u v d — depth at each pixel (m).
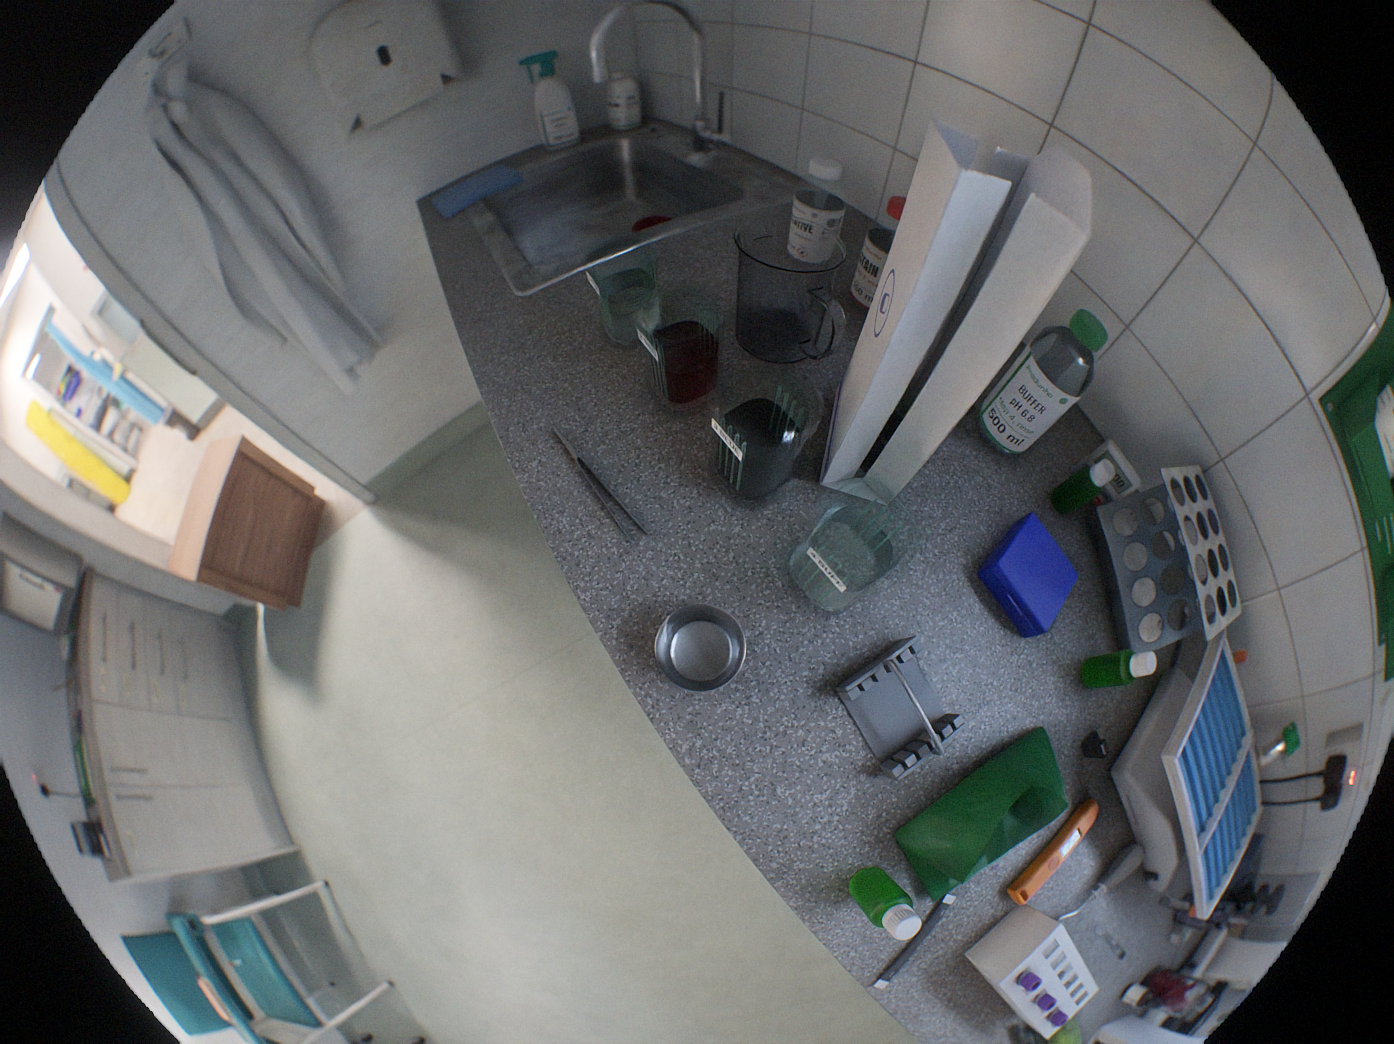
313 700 1.109
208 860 0.406
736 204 0.542
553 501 0.368
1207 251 0.132
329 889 0.800
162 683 0.618
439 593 1.267
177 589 0.824
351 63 0.264
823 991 0.724
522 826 0.993
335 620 1.229
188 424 1.604
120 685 0.405
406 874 0.886
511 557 1.307
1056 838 0.219
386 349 0.980
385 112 0.403
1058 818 0.233
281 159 0.351
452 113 0.548
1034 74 0.167
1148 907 0.142
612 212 0.828
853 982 0.728
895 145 0.401
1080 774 0.246
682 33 0.480
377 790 1.002
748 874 0.932
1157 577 0.259
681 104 0.670
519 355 0.436
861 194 0.521
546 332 0.447
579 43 0.531
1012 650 0.302
